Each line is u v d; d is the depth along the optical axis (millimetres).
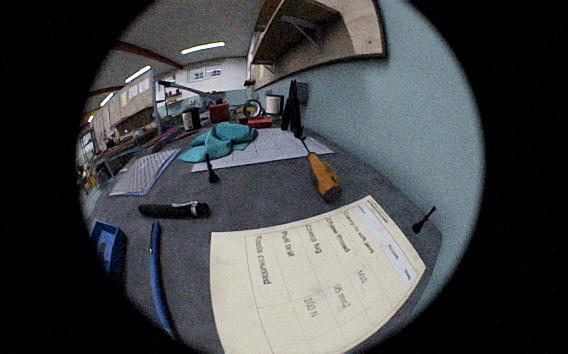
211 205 123
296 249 87
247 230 101
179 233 81
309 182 170
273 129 402
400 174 147
